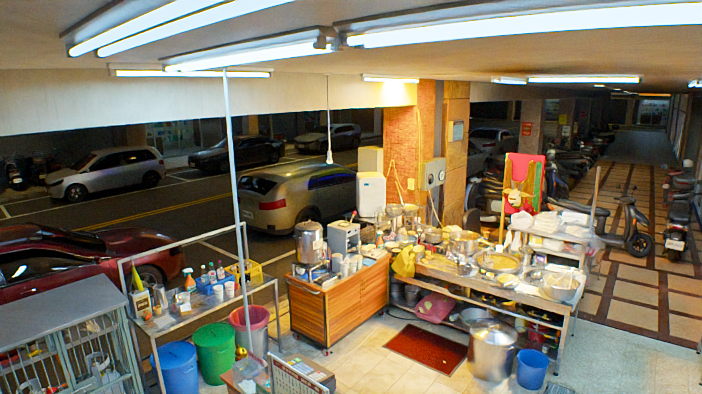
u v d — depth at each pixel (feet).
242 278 7.449
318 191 27.309
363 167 20.425
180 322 10.444
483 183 27.816
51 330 7.758
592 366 12.340
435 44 5.924
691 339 13.189
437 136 20.808
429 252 15.532
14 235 15.072
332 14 3.633
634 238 20.435
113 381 9.138
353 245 14.973
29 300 8.615
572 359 12.779
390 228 17.516
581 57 7.580
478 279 13.357
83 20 3.227
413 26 3.703
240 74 9.116
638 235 20.278
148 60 6.957
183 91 9.412
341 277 13.509
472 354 12.290
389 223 18.549
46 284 14.862
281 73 11.735
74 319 8.176
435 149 20.834
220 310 17.829
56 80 7.239
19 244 14.516
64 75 7.338
